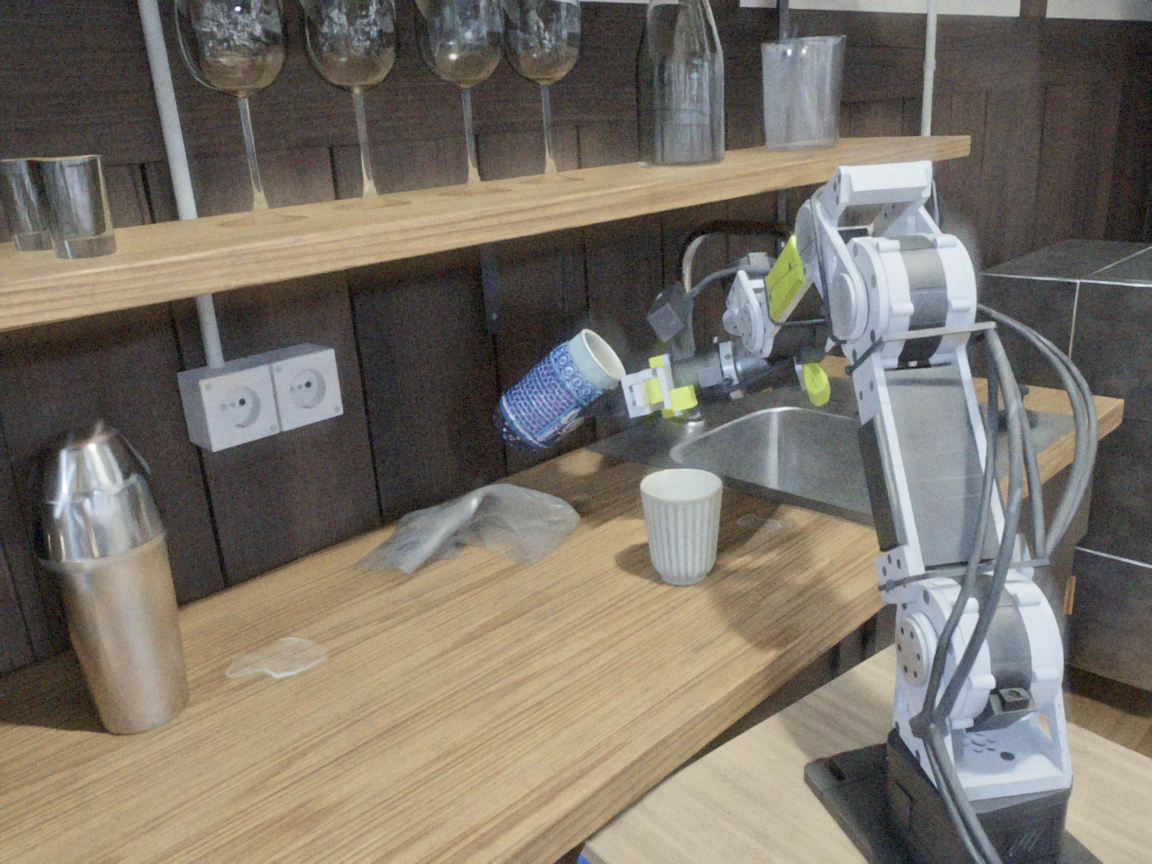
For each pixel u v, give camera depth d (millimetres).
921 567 593
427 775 661
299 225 746
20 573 834
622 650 797
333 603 904
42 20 764
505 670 779
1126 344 1832
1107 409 1290
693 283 1410
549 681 760
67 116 789
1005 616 556
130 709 716
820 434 1344
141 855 605
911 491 606
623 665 776
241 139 895
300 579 955
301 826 621
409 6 991
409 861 586
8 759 706
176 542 928
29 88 766
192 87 855
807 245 699
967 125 1928
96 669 702
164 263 611
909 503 603
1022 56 2042
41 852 613
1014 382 594
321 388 959
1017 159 2130
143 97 827
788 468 1392
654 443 1260
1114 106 2492
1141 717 2099
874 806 657
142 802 652
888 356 630
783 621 825
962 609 548
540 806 625
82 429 683
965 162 1953
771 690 782
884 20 1634
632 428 1323
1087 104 2359
